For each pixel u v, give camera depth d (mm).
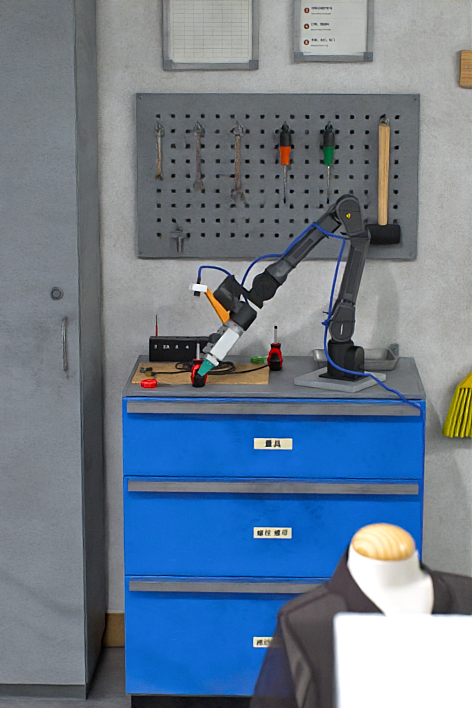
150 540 3936
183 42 4145
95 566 4227
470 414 4259
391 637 1054
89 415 4076
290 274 4262
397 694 966
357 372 3915
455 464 4348
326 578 3941
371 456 3875
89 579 4105
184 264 4267
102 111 4196
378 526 1994
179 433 3880
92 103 4081
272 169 4190
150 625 3979
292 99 4153
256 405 3832
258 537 3924
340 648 1037
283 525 3917
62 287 3871
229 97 4157
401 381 3994
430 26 4124
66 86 3777
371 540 1972
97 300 4220
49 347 3901
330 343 3946
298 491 3870
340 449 3874
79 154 3846
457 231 4225
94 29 4108
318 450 3877
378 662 1013
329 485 3864
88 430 4059
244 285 4272
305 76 4160
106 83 4181
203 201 4212
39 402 3929
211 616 3969
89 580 4105
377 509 3901
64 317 3873
